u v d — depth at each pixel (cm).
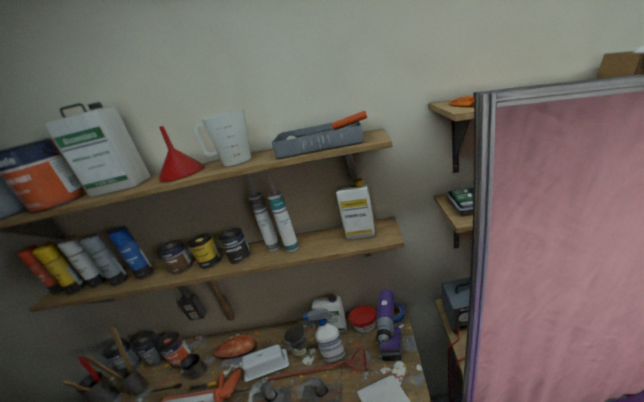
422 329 155.6
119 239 97.2
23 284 116.7
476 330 61.8
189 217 109.8
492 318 63.4
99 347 140.9
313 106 94.5
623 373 87.9
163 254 100.9
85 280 104.5
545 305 64.4
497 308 61.9
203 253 102.7
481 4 83.1
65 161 86.7
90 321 131.4
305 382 113.6
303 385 112.6
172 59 82.3
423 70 91.9
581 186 49.0
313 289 134.3
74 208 82.7
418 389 105.0
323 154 83.5
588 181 48.4
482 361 71.5
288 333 120.3
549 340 71.2
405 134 102.5
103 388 111.3
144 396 115.6
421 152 106.4
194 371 118.7
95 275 104.8
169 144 85.2
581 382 86.4
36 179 79.3
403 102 96.7
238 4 77.3
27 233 93.5
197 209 108.5
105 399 112.1
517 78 95.5
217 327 141.0
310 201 112.1
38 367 144.7
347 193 98.2
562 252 56.7
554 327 68.5
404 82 93.4
